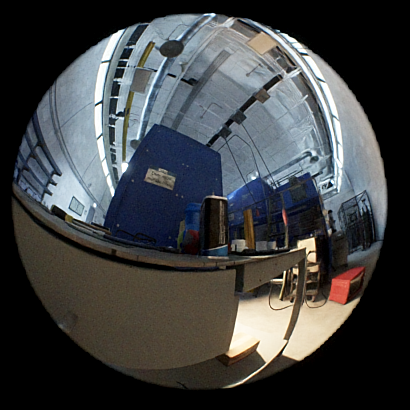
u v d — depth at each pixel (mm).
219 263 114
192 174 1304
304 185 1827
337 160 2729
